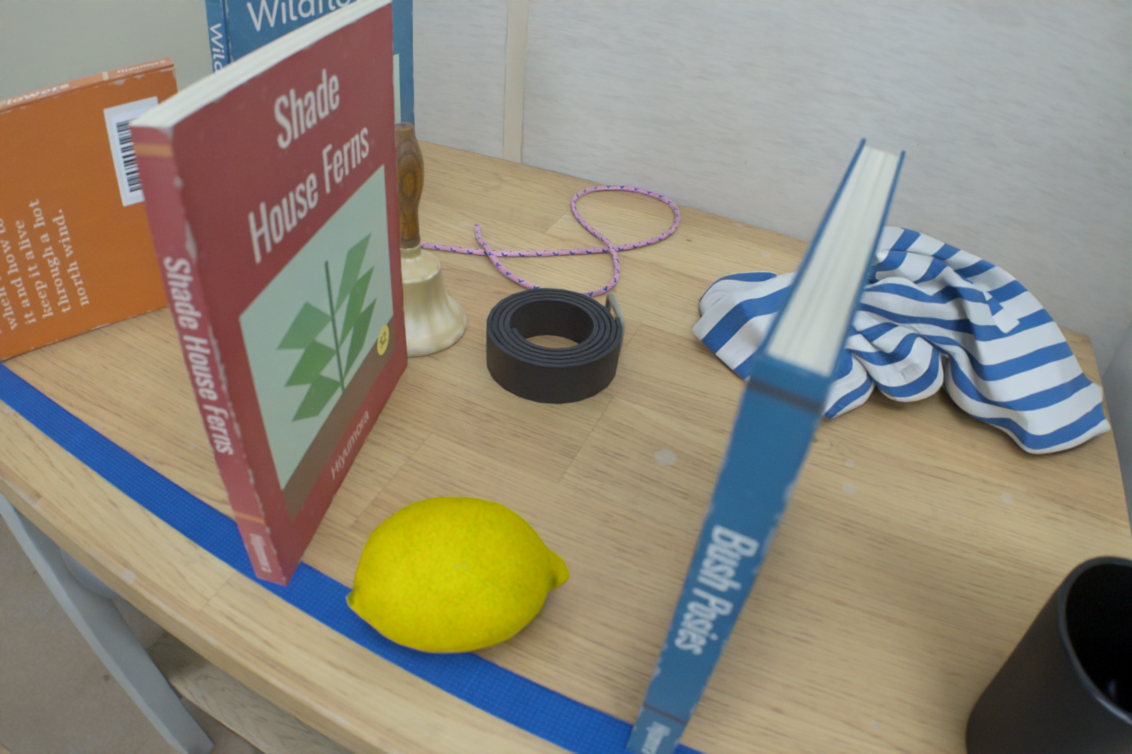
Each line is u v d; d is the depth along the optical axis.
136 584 0.359
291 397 0.347
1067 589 0.263
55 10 0.579
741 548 0.209
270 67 0.271
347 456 0.433
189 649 0.907
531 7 0.706
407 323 0.527
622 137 0.745
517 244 0.665
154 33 0.708
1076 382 0.494
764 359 0.173
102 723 0.983
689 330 0.578
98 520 0.388
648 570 0.398
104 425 0.449
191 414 0.466
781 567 0.403
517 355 0.489
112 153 0.467
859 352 0.496
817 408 0.172
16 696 0.978
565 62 0.725
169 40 0.732
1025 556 0.410
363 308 0.421
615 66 0.705
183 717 0.901
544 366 0.482
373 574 0.319
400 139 0.462
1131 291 0.583
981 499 0.449
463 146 0.834
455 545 0.320
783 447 0.183
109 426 0.449
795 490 0.451
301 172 0.317
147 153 0.225
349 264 0.390
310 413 0.372
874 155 0.297
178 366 0.503
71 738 0.947
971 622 0.372
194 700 0.848
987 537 0.423
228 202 0.263
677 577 0.396
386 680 0.335
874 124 0.626
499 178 0.772
